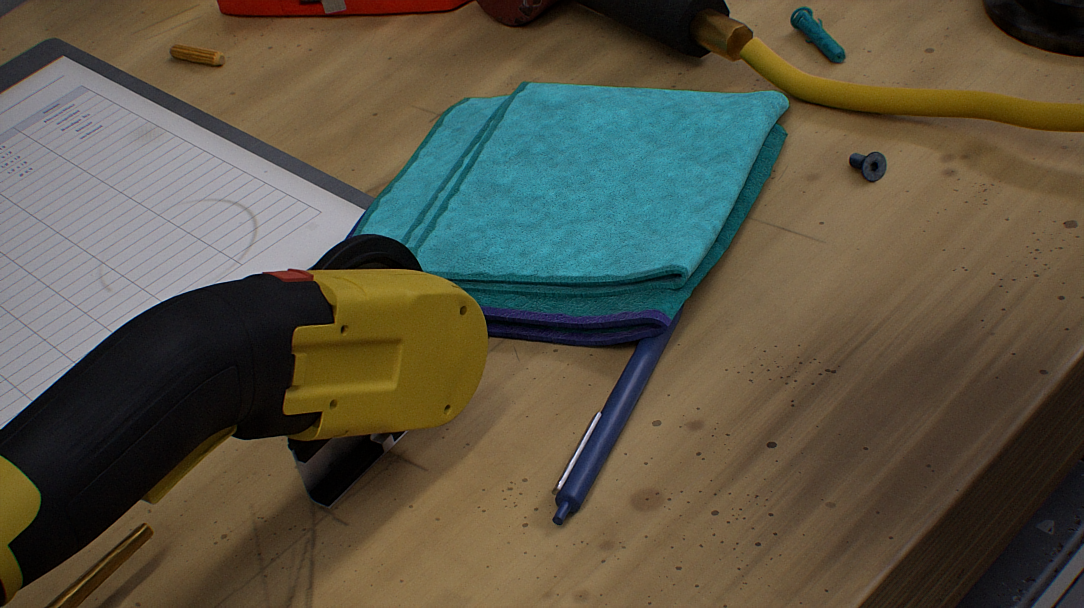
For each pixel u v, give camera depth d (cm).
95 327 85.5
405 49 100.1
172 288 86.6
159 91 101.6
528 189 84.2
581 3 97.0
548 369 77.3
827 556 66.2
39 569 58.2
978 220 79.1
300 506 73.8
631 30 96.9
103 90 103.1
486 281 80.3
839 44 91.9
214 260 87.7
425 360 70.5
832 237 80.2
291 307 65.0
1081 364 71.6
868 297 76.7
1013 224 78.4
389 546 71.1
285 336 64.4
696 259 77.3
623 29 97.1
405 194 87.1
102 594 72.1
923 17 92.4
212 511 74.6
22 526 57.1
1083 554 77.2
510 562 69.2
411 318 69.4
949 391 71.4
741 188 82.0
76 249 91.0
